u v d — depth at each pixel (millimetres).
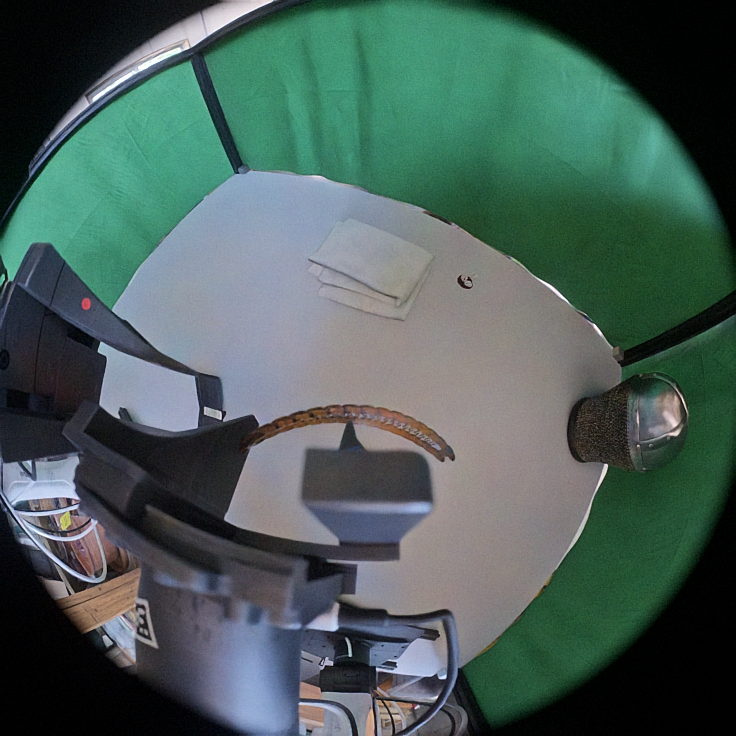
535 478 311
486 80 120
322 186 497
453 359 370
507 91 120
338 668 122
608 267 256
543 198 262
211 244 453
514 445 329
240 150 475
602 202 171
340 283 395
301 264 422
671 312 160
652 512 106
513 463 321
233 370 367
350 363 369
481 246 438
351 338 380
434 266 419
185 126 265
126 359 376
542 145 172
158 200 378
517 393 353
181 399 353
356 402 353
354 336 381
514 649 132
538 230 329
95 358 77
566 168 179
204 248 451
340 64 167
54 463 90
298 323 388
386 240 413
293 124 346
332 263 395
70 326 52
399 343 377
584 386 352
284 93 251
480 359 369
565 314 396
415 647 211
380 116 272
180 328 392
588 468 304
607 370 360
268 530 296
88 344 75
